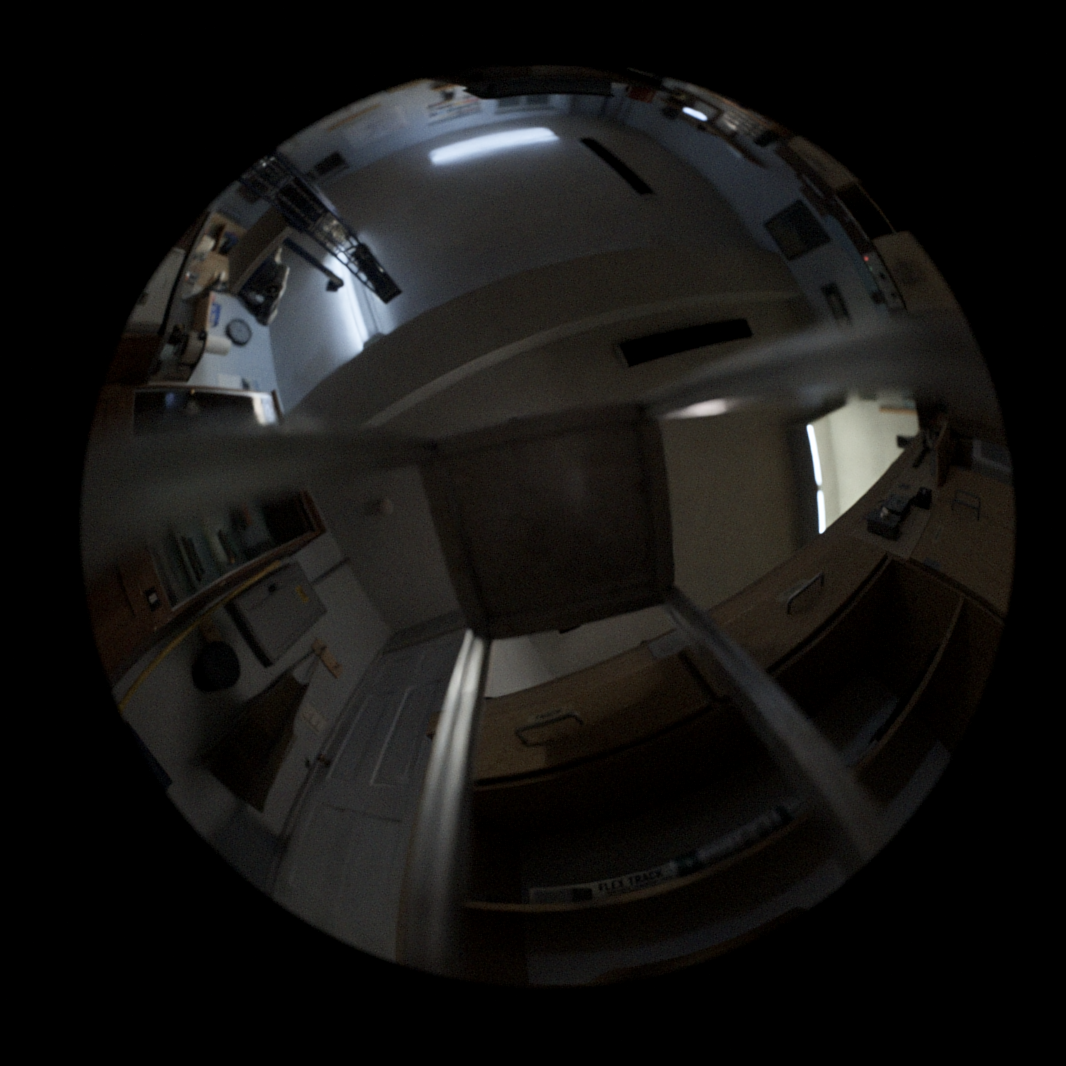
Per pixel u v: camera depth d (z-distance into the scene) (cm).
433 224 121.4
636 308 138.0
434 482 44.2
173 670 28.3
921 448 49.0
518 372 160.9
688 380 27.2
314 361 142.9
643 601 52.4
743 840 16.9
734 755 46.5
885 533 42.1
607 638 212.7
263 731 60.2
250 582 75.7
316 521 125.3
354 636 158.8
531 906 14.3
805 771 11.9
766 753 49.7
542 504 50.2
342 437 18.2
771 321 154.3
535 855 46.2
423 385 138.8
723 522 195.3
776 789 37.0
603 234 134.0
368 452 23.3
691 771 45.6
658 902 19.9
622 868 35.3
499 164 101.7
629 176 106.2
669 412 33.8
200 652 47.9
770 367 15.3
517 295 128.7
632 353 155.2
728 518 194.8
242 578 77.7
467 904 14.3
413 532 181.4
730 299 144.2
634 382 166.5
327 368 146.2
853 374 8.3
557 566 53.3
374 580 188.1
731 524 196.3
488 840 44.1
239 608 76.2
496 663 132.0
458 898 8.1
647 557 54.2
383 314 141.0
